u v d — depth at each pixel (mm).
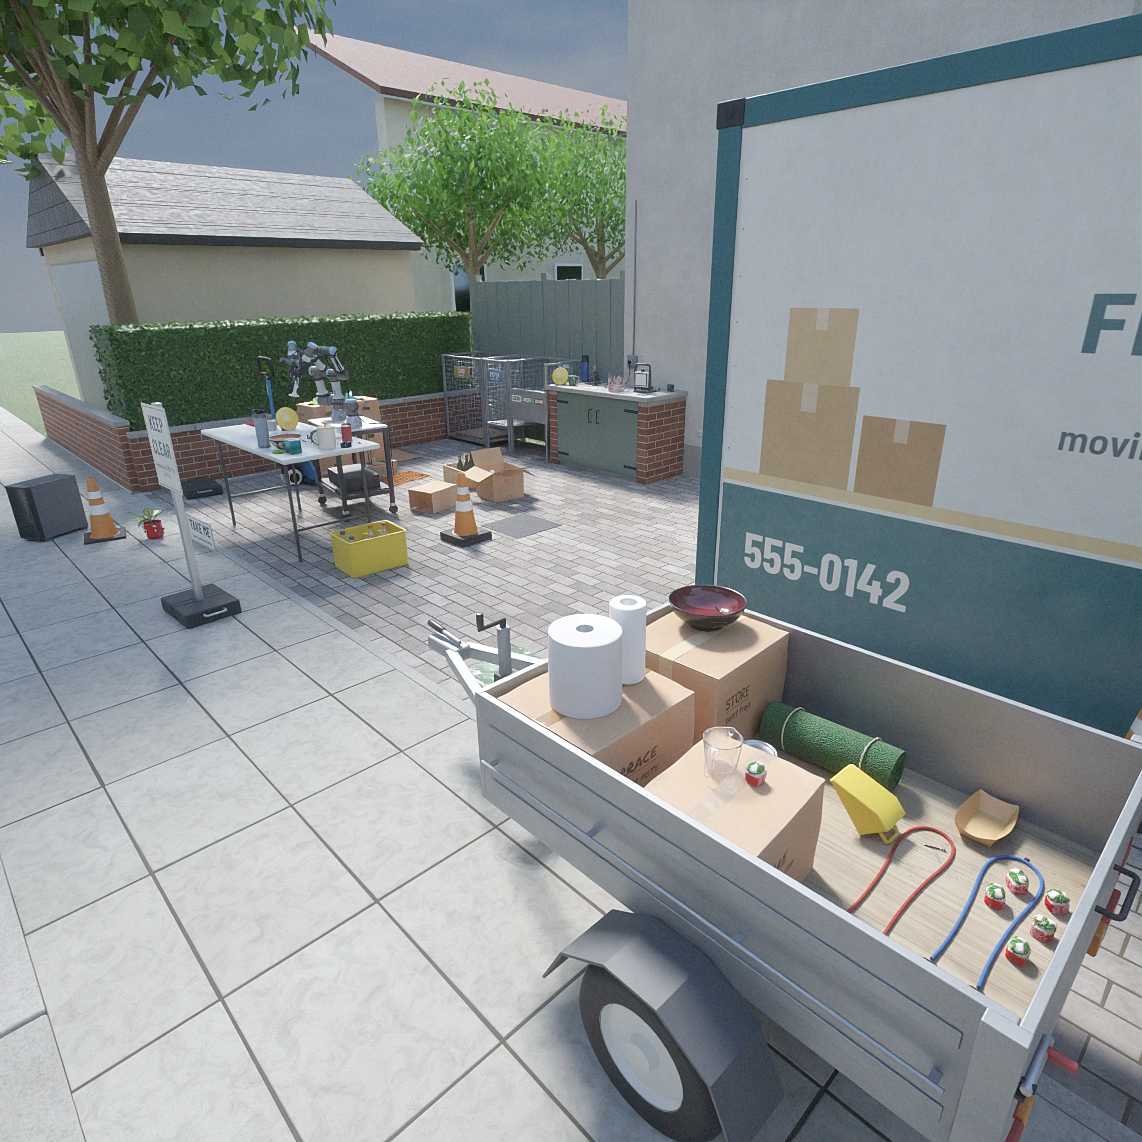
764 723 2131
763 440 3472
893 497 3088
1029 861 1728
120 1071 1716
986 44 4423
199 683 3406
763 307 3291
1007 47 2404
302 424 5658
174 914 2150
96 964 1992
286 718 3120
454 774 2746
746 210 3227
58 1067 1728
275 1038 1787
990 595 2907
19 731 3053
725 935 1378
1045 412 2605
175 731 3039
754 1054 1395
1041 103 2385
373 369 8057
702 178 6035
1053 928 1503
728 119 3159
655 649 2124
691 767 1665
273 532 5507
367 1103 1642
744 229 3258
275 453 4640
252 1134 1586
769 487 3516
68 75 5668
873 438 3083
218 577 4662
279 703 3235
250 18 6734
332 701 3245
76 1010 1865
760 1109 1377
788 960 1322
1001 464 2753
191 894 2218
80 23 6494
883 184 2794
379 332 8018
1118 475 2498
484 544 5190
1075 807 1763
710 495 3772
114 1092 1672
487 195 11001
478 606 4185
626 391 6725
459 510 5165
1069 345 2502
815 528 3395
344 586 4493
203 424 6844
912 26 4676
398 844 2406
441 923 2104
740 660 2054
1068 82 2322
